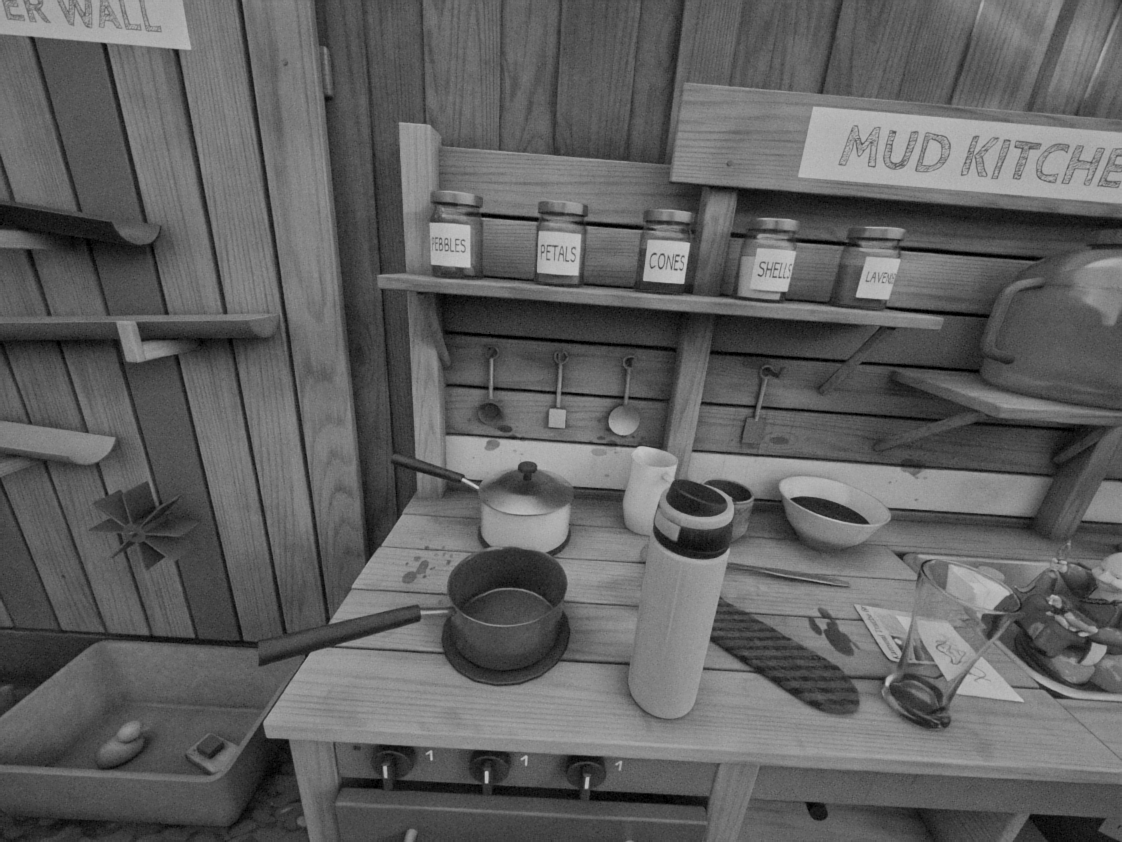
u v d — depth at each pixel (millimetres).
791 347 766
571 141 693
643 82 672
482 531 704
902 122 608
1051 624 667
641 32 651
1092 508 870
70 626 983
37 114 655
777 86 673
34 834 811
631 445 847
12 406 809
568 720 446
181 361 779
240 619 974
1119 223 697
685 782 480
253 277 731
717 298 650
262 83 640
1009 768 437
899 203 689
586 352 770
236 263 724
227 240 712
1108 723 487
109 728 986
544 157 670
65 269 728
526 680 481
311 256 720
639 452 789
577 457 838
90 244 723
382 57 663
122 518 808
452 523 755
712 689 491
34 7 611
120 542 911
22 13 614
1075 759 446
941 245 709
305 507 878
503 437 839
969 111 604
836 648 558
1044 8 634
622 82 667
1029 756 445
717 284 695
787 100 600
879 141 615
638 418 795
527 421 814
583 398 799
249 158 673
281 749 977
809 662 526
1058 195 637
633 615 586
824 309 601
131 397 810
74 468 851
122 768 915
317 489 864
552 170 676
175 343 720
